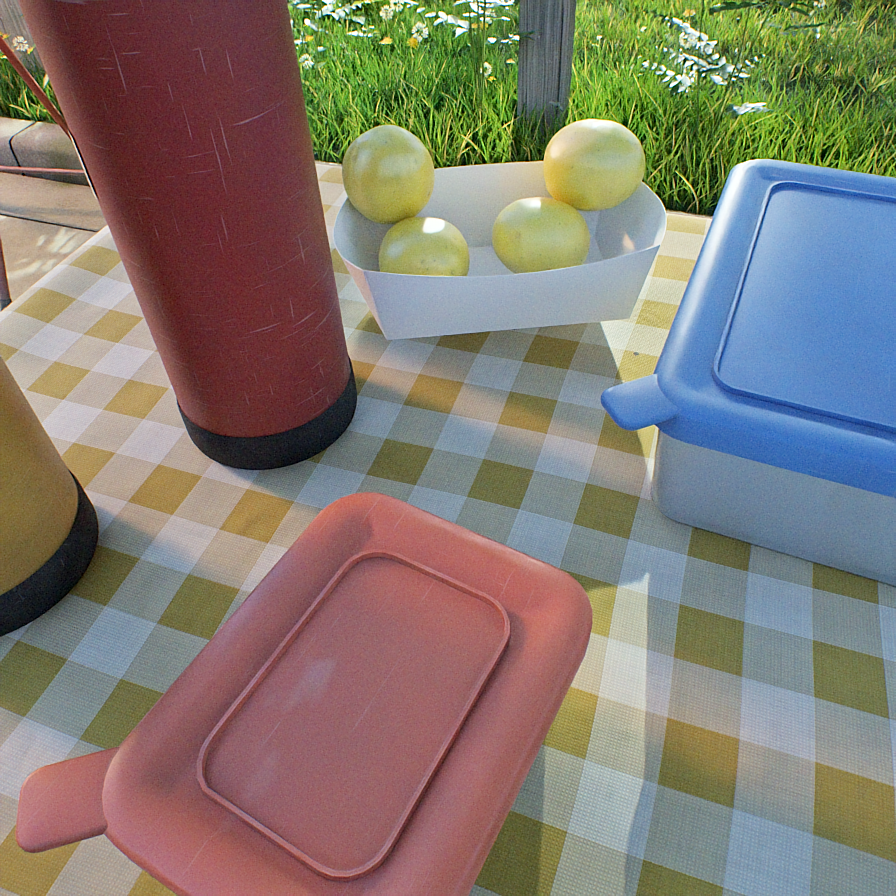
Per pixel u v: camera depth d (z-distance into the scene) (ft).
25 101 7.682
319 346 1.103
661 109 6.136
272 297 0.994
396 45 8.090
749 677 0.942
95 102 0.799
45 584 1.007
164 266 0.937
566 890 0.790
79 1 0.724
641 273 1.269
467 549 0.829
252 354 1.038
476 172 1.464
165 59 0.764
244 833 0.646
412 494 1.162
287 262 0.980
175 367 1.083
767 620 0.995
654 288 1.503
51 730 0.927
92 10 0.729
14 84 7.837
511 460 1.204
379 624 0.780
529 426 1.254
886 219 1.208
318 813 0.655
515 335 1.418
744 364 0.984
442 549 0.831
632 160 1.307
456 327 1.322
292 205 0.946
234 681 0.740
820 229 1.195
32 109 7.307
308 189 0.970
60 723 0.933
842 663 0.950
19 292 5.918
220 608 1.037
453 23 6.127
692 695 0.929
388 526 0.856
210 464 1.221
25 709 0.947
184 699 0.720
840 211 1.229
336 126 6.521
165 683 0.965
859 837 0.814
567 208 1.339
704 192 5.693
